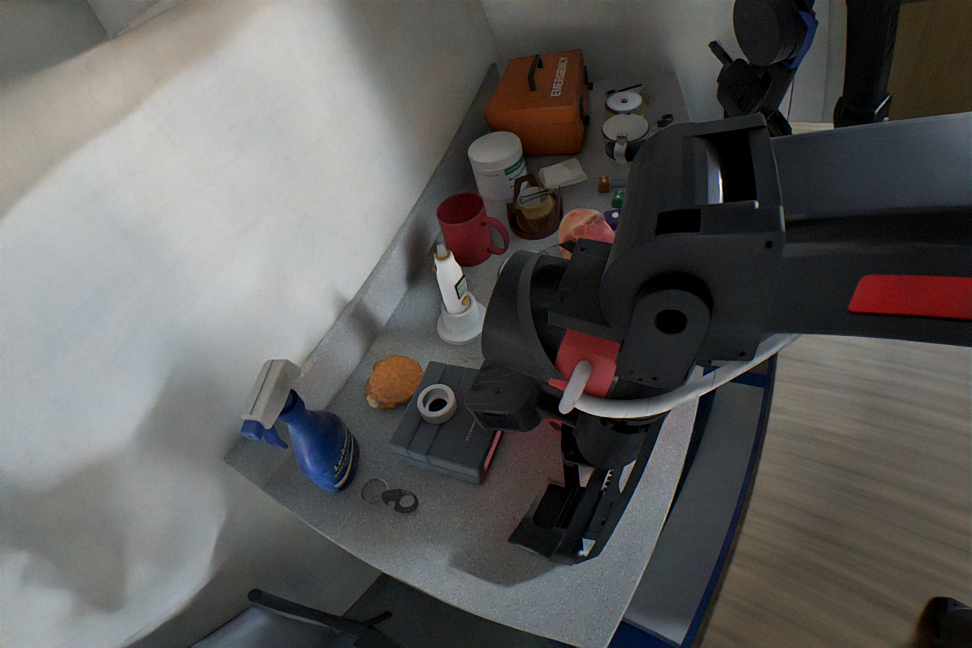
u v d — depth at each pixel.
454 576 0.228
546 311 0.141
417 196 0.691
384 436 0.436
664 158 0.088
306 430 0.377
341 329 0.538
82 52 0.372
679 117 0.485
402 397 0.451
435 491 0.334
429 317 0.562
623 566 0.108
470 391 0.205
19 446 0.312
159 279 0.408
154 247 0.407
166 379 0.405
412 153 0.686
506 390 0.183
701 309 0.057
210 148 0.449
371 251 0.607
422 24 0.741
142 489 0.377
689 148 0.079
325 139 0.554
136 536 0.365
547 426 0.315
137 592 0.352
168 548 0.386
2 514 0.288
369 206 0.606
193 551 0.405
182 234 0.425
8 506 0.293
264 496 0.476
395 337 0.568
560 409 0.128
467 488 0.315
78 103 0.369
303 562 0.524
